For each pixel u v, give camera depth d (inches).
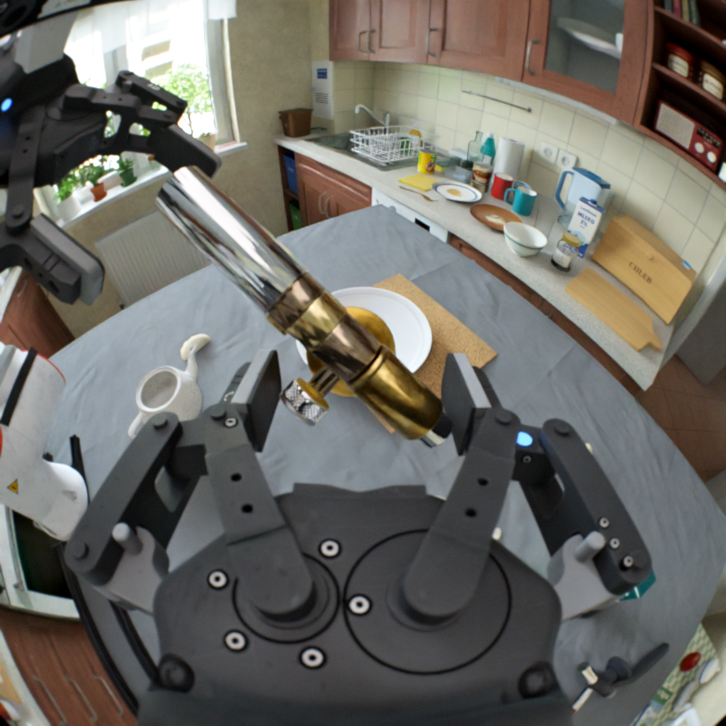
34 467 11.45
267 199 83.25
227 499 2.34
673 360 70.99
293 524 2.43
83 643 17.18
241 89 55.61
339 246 34.25
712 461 48.31
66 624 17.01
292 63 56.53
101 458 18.52
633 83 15.57
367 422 21.50
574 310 29.22
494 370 24.21
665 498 16.17
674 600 10.37
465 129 51.55
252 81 55.40
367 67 57.36
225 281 30.71
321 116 68.28
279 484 18.70
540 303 34.54
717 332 54.58
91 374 23.28
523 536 16.36
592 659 9.80
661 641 8.38
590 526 2.26
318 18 45.66
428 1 26.54
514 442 3.21
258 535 2.02
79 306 65.08
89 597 11.67
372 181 47.61
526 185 44.43
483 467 2.69
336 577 2.03
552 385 23.30
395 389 4.09
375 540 2.33
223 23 40.25
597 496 2.45
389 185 45.54
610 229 31.69
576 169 33.65
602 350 29.25
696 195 22.10
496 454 3.08
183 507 3.30
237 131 64.00
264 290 3.68
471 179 45.60
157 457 2.89
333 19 41.98
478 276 31.50
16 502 9.29
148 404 20.76
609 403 22.08
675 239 28.76
